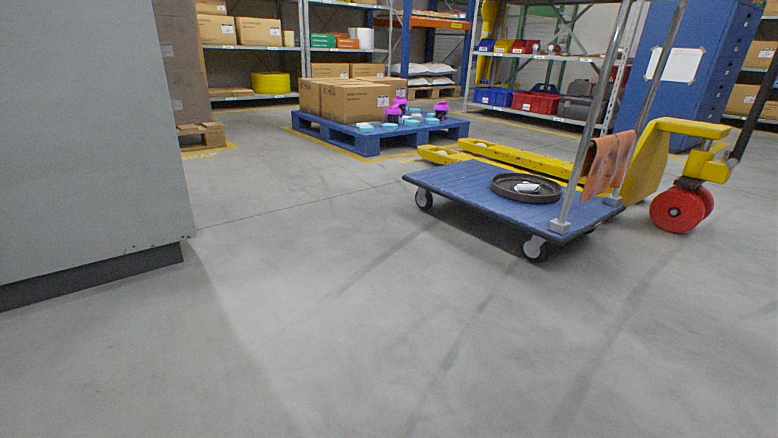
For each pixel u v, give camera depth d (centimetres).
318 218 156.3
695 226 150.4
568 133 336.6
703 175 148.6
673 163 258.2
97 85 92.7
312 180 197.9
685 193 149.9
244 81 428.9
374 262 126.9
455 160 213.3
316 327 97.2
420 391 80.6
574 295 114.5
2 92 83.0
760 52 372.0
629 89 292.4
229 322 97.6
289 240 138.3
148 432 69.9
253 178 197.0
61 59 87.1
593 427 74.6
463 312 105.0
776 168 257.2
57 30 85.1
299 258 127.3
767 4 361.2
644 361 91.1
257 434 70.4
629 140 124.9
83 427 70.3
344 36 449.5
